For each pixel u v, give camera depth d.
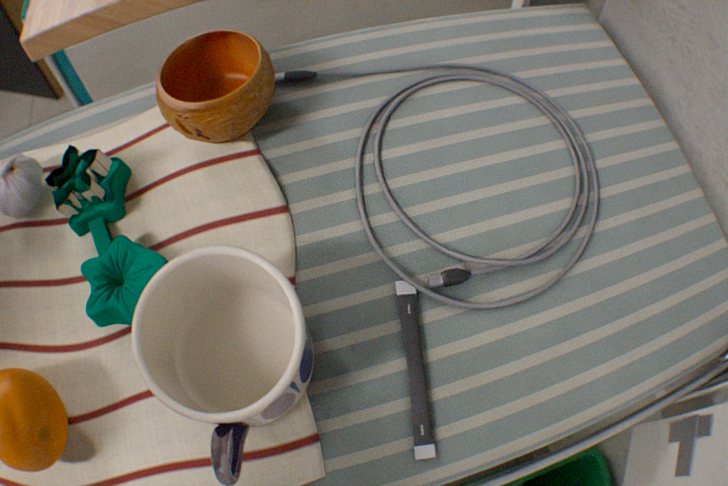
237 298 0.318
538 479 1.006
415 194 0.358
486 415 0.298
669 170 0.369
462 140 0.377
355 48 0.415
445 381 0.307
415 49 0.414
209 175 0.365
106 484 0.275
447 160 0.370
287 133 0.380
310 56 0.411
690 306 0.322
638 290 0.328
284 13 0.546
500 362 0.311
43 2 0.461
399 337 0.319
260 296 0.318
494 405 0.300
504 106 0.391
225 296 0.318
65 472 0.276
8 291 0.328
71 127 0.388
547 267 0.336
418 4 0.586
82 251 0.341
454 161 0.369
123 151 0.375
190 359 0.302
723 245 0.342
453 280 0.323
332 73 0.396
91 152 0.331
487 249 0.342
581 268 0.336
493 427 0.295
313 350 0.304
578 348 0.313
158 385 0.238
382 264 0.338
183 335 0.307
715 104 0.377
